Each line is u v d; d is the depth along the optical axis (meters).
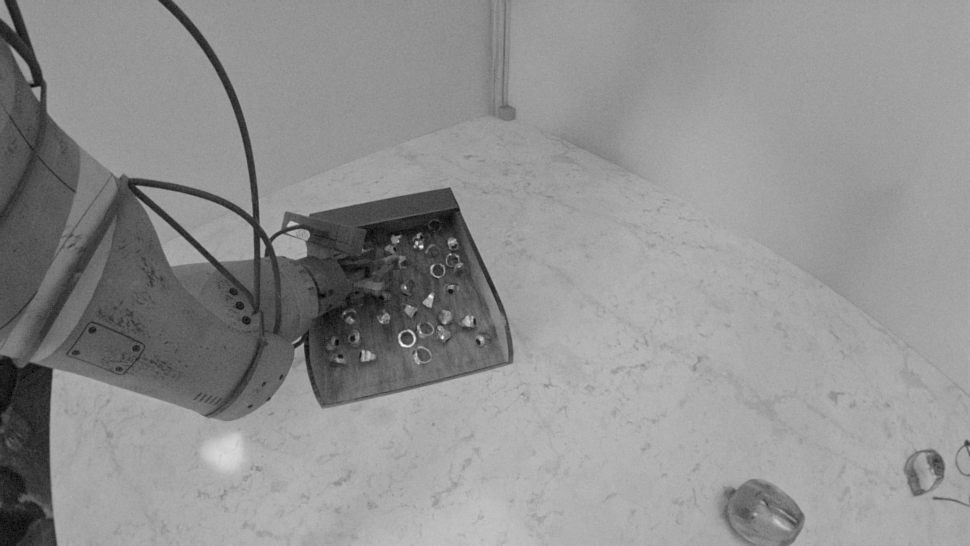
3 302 0.096
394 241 0.658
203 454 0.392
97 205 0.149
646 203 0.804
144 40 0.481
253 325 0.298
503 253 0.678
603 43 0.787
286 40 0.669
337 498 0.374
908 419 0.388
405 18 0.811
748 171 0.667
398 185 0.847
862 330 0.529
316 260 0.438
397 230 0.712
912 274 0.457
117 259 0.162
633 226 0.742
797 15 0.455
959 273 0.375
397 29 0.815
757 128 0.614
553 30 0.871
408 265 0.636
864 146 0.463
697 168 0.758
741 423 0.431
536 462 0.412
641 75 0.757
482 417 0.455
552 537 0.349
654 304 0.590
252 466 0.390
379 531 0.351
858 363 0.479
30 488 0.524
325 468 0.399
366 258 0.574
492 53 1.020
